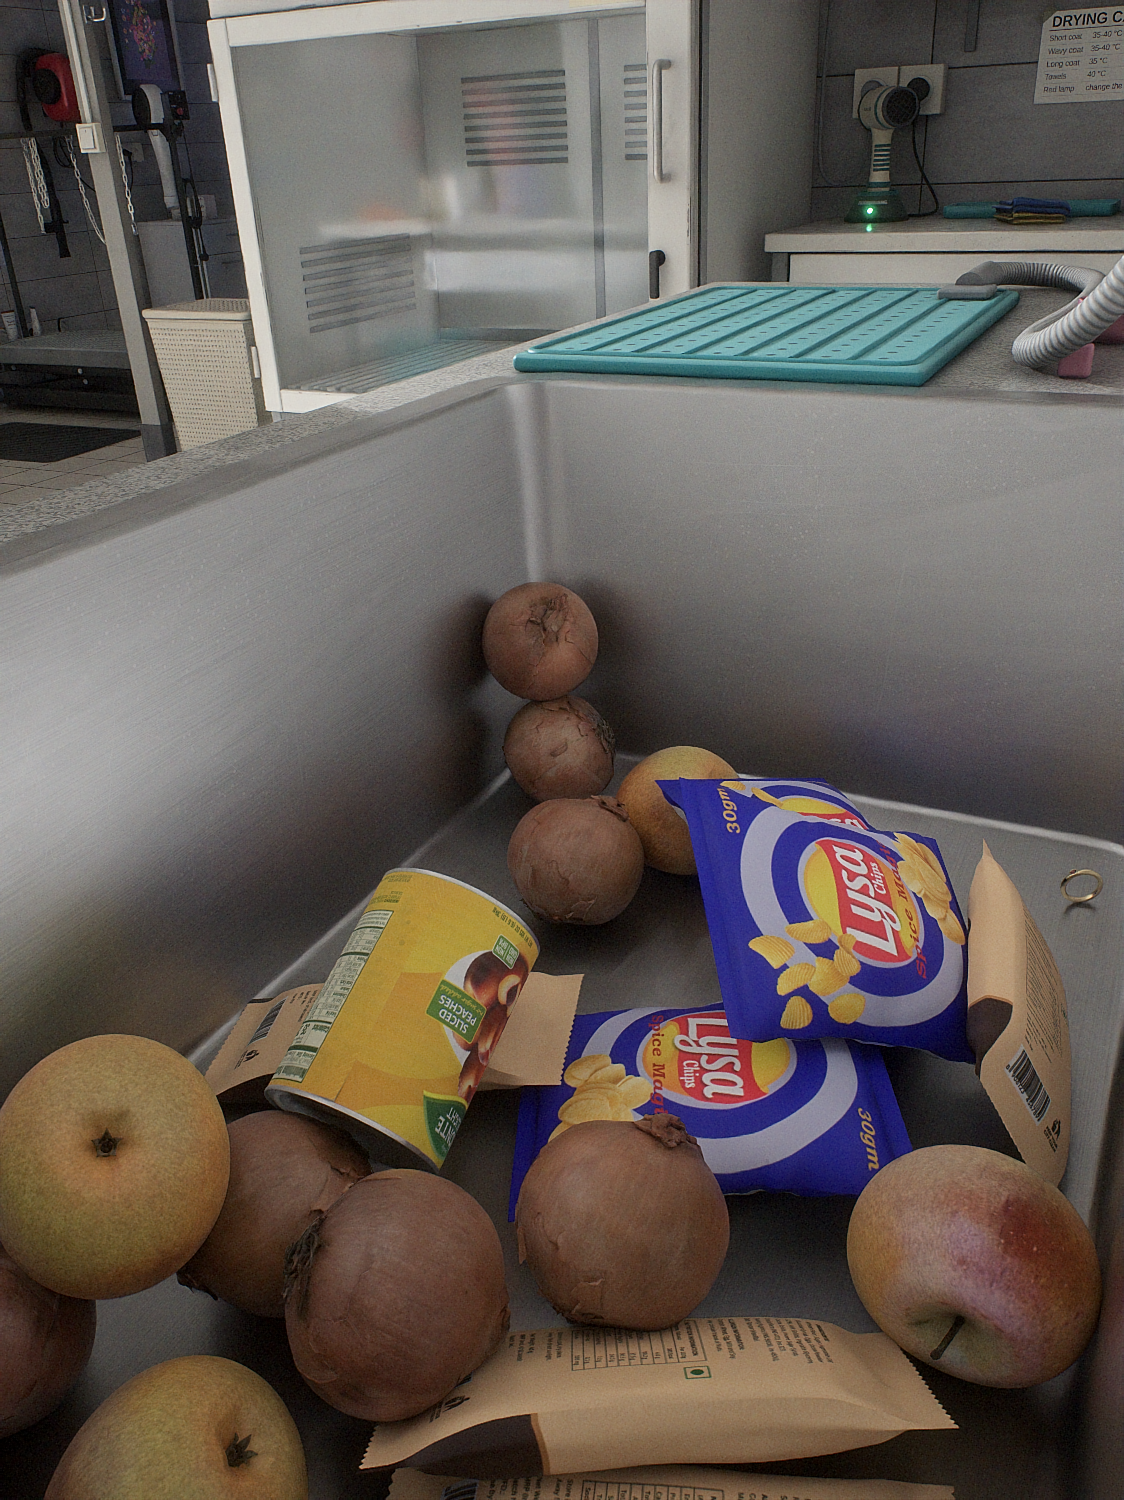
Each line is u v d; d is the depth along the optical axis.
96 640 0.483
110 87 6.265
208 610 0.538
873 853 0.546
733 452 0.714
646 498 0.753
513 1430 0.356
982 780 0.731
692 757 0.680
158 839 0.534
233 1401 0.348
